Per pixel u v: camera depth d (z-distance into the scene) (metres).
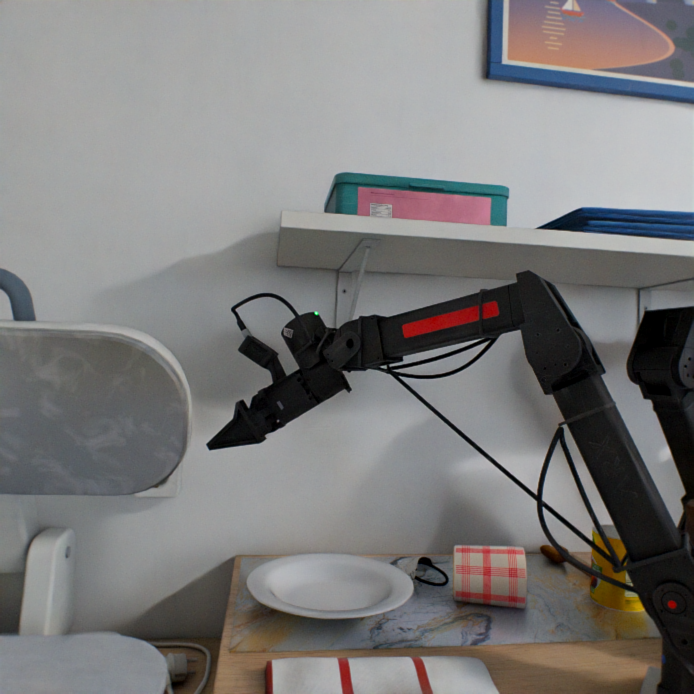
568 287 1.084
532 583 0.898
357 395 1.024
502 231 0.750
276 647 0.667
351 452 1.020
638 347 0.879
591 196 1.095
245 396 0.997
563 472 1.074
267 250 1.008
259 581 0.787
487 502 1.053
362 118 1.037
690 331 0.805
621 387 1.094
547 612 0.791
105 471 0.736
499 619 0.764
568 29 1.084
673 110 1.123
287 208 1.015
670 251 0.783
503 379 1.062
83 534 0.956
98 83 0.975
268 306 1.006
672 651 0.537
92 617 0.955
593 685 0.612
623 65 1.098
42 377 0.673
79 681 0.603
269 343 1.005
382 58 1.045
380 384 1.030
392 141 1.044
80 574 0.954
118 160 0.977
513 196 1.073
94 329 0.668
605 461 0.589
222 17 1.007
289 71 1.021
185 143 0.993
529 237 0.755
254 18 1.014
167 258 0.985
